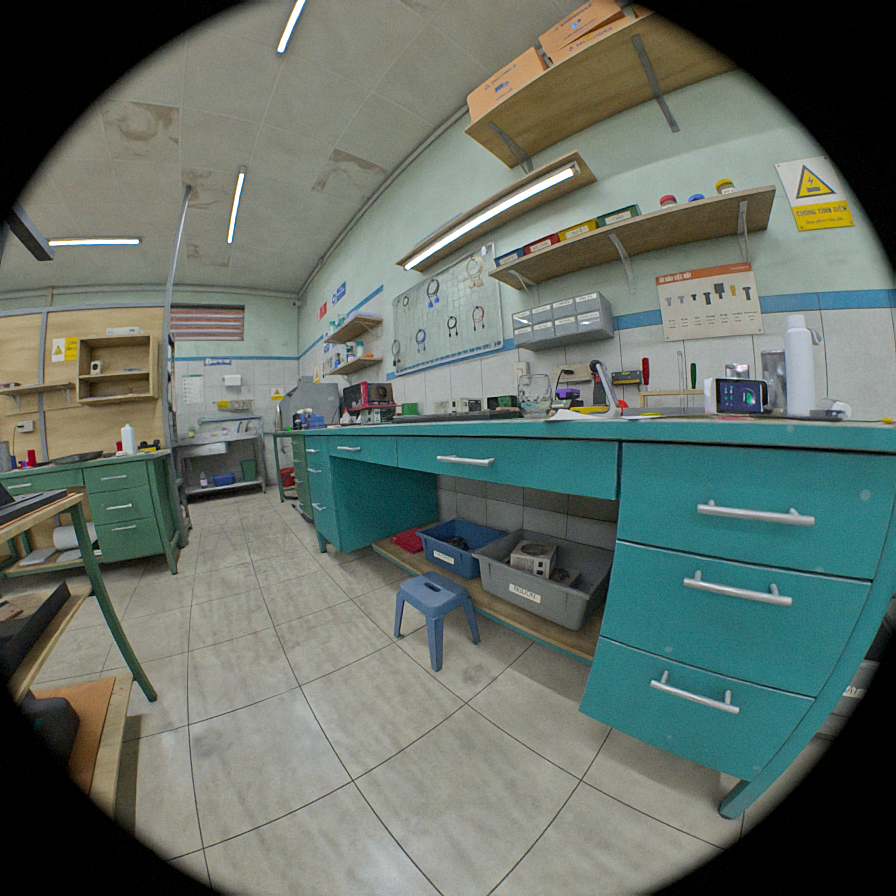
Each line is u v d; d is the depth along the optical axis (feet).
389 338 7.229
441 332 5.740
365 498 5.204
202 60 1.748
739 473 0.921
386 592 4.518
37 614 0.818
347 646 3.192
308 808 1.166
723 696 0.868
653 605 1.250
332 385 9.298
